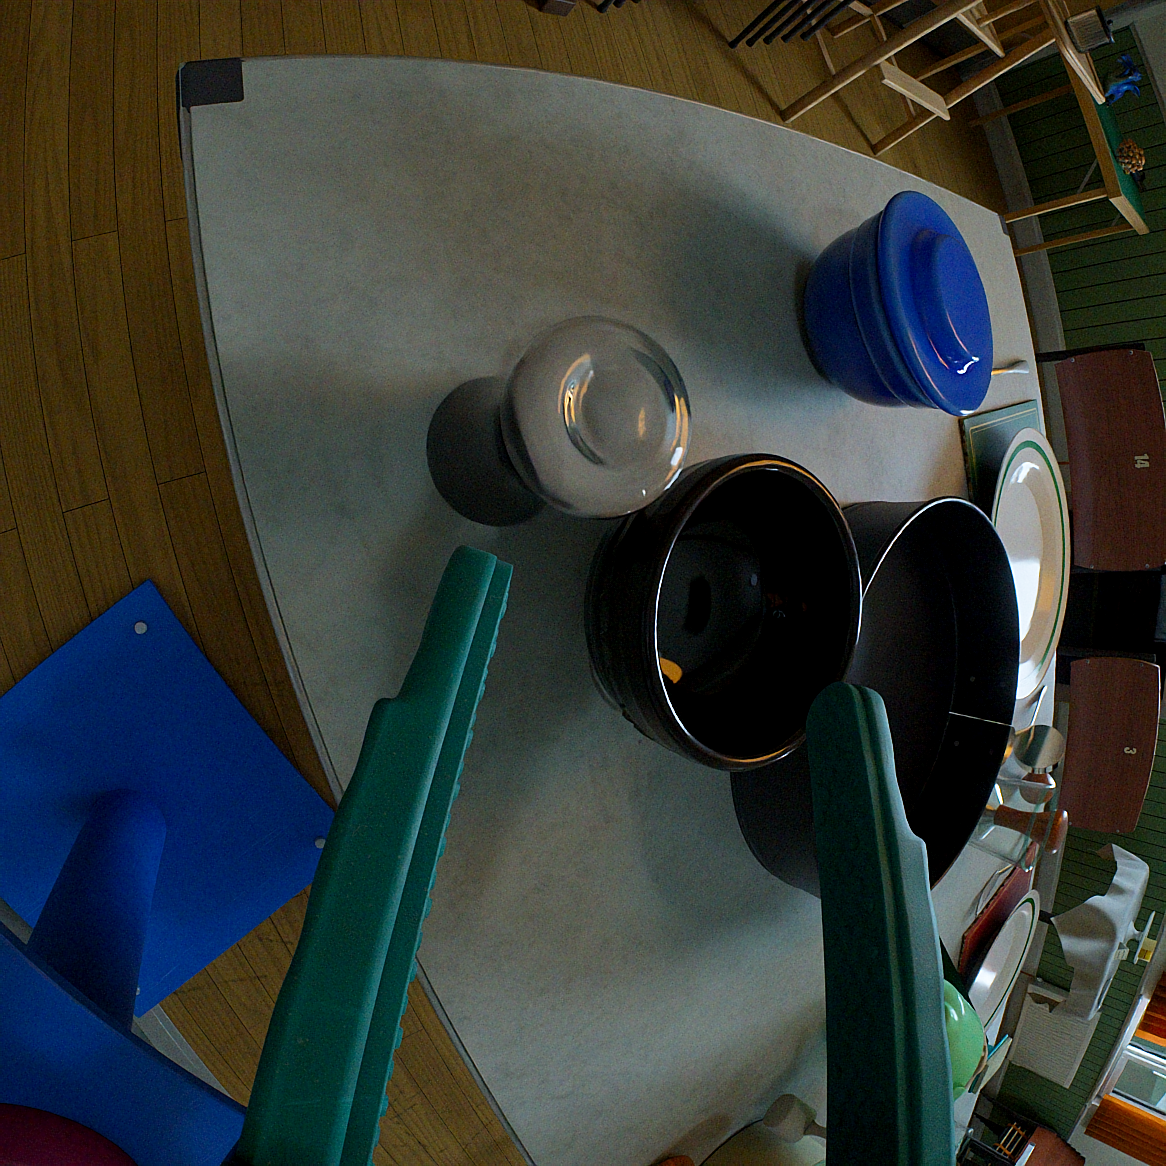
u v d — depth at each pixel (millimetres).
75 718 673
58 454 654
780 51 1361
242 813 807
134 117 631
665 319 270
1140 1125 2269
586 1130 280
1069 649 987
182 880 754
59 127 569
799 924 362
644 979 292
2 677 622
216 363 176
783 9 1078
